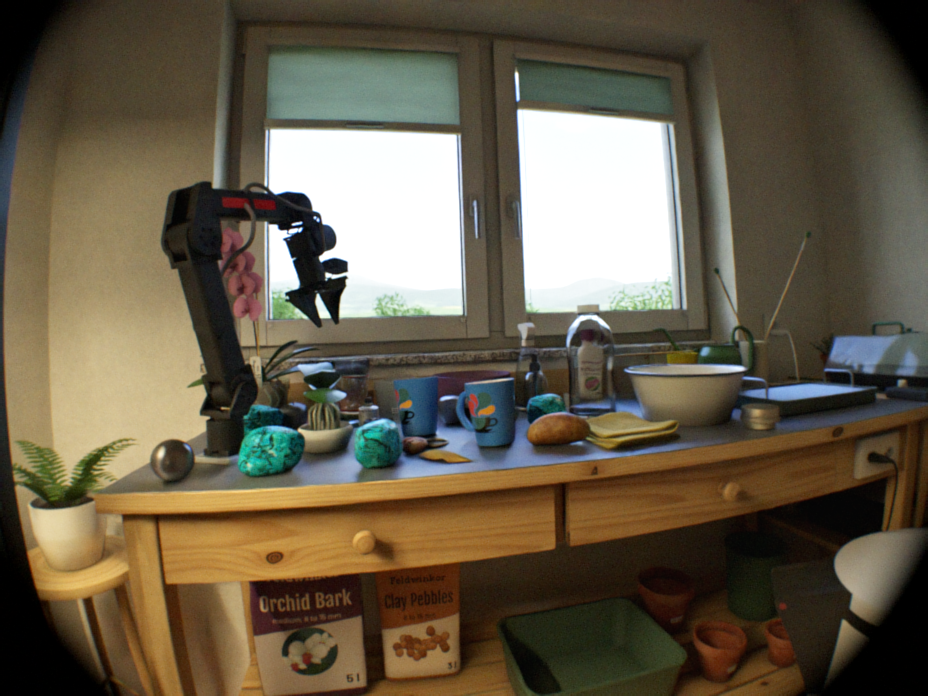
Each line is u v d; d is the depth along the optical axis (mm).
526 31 1457
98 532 779
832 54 1406
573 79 1474
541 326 1434
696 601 1220
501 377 1066
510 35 1474
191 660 1091
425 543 654
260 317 1275
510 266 1421
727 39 1492
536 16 1379
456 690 941
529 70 1448
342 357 1220
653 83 1533
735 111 1481
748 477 765
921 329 1190
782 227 1499
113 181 1104
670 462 697
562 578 1299
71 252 1077
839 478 813
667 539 1369
